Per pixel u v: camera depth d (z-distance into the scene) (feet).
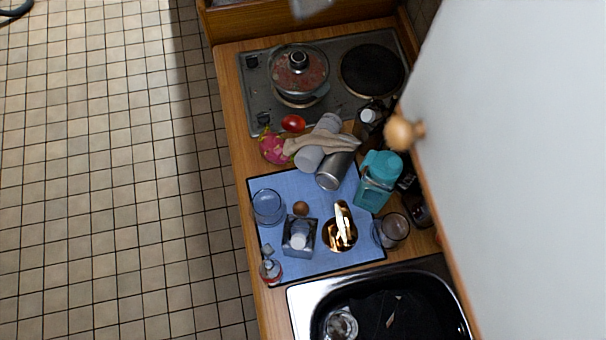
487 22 0.874
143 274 5.900
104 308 5.722
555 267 0.812
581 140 0.683
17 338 5.569
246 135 3.595
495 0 0.833
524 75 0.791
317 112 3.676
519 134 0.842
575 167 0.708
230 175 6.484
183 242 6.080
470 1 0.921
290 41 3.980
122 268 5.928
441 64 1.116
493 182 0.974
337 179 3.125
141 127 6.783
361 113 3.101
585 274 0.734
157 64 7.252
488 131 0.953
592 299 0.729
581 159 0.691
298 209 3.163
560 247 0.786
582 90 0.660
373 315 3.380
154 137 6.718
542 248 0.840
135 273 5.905
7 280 5.847
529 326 0.943
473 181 1.068
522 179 0.861
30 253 5.993
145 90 7.050
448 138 1.161
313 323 3.076
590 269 0.720
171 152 6.621
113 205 6.282
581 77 0.657
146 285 5.844
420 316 3.448
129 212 6.241
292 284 3.126
